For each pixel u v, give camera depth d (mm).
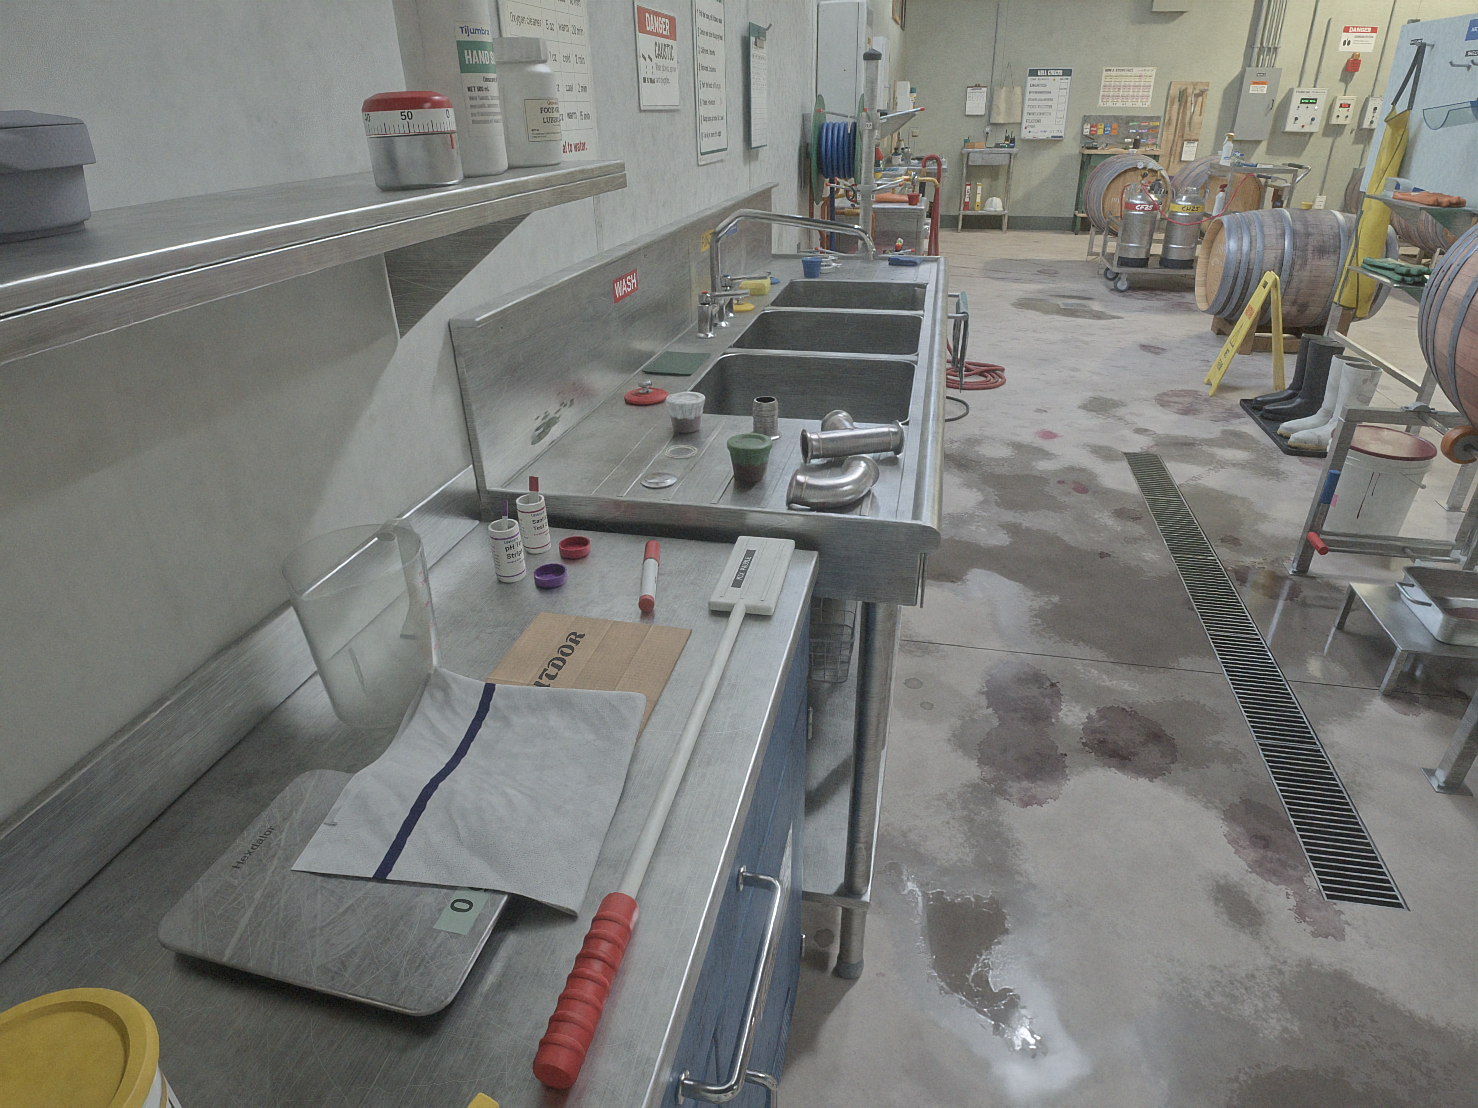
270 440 736
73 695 571
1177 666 2224
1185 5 8452
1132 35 8772
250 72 668
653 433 1312
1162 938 1495
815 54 3386
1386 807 1748
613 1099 446
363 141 814
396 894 548
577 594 922
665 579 947
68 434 552
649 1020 486
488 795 623
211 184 645
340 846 582
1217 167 6309
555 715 723
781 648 822
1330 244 4573
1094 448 3630
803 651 1000
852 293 2426
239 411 698
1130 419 3952
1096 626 2405
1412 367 4682
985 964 1465
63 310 303
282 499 758
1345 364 3393
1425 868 1600
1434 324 2058
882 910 1574
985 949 1492
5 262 328
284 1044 474
